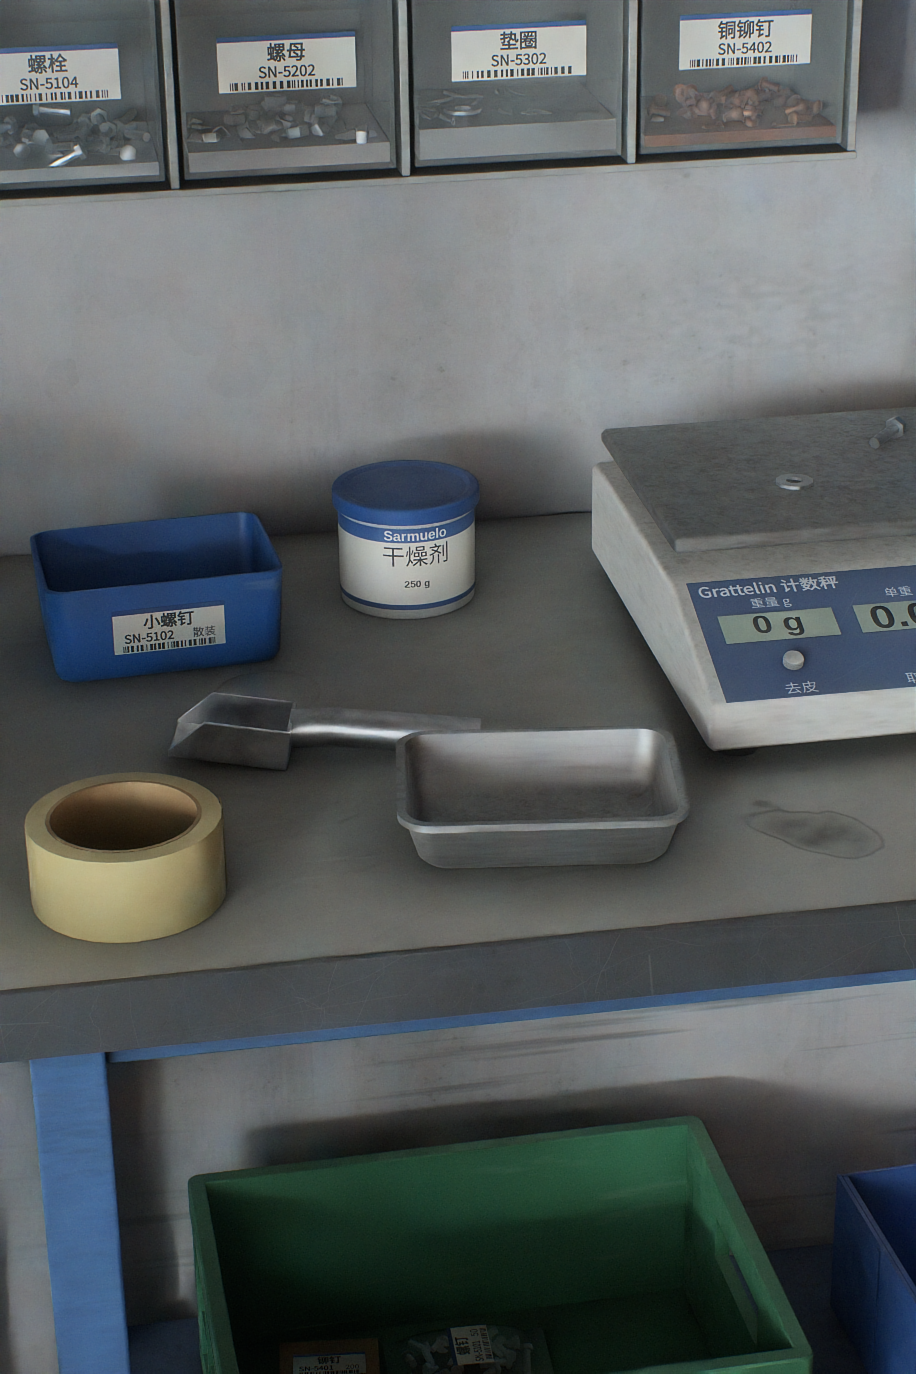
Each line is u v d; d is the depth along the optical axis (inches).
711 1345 81.91
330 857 58.49
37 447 73.67
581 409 75.88
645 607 66.88
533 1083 85.03
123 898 54.84
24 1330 85.66
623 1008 58.52
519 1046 84.36
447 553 69.70
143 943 55.27
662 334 75.36
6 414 73.14
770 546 66.19
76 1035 54.16
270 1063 83.09
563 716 64.74
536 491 76.68
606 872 57.70
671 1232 83.94
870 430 70.80
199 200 71.60
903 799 60.57
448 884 57.33
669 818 56.94
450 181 67.17
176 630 66.63
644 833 57.24
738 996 58.89
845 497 66.40
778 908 56.19
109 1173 57.59
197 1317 86.58
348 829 59.65
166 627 66.53
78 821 57.56
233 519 70.26
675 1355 81.98
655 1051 85.30
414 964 54.80
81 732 64.33
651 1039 85.09
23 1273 84.76
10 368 72.63
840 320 76.08
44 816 56.36
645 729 60.87
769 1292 74.86
